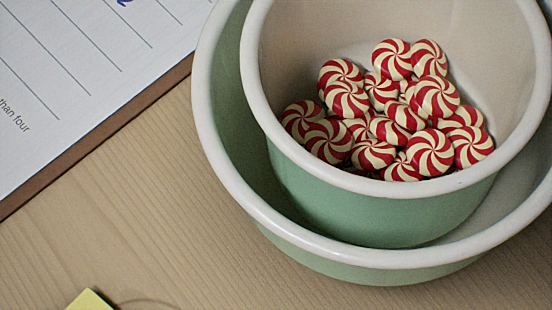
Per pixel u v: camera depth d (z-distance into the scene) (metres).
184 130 0.678
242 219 0.656
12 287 0.641
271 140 0.548
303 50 0.650
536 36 0.567
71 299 0.638
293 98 0.669
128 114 0.680
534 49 0.568
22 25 0.703
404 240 0.611
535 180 0.625
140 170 0.668
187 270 0.644
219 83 0.617
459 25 0.634
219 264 0.645
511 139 0.544
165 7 0.708
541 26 0.568
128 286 0.640
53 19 0.705
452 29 0.641
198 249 0.649
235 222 0.655
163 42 0.698
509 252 0.646
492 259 0.645
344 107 0.634
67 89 0.685
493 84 0.638
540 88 0.555
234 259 0.646
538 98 0.552
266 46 0.594
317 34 0.647
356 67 0.662
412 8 0.641
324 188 0.570
